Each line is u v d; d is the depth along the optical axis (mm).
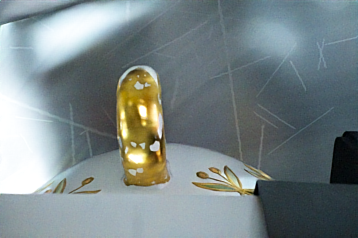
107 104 139
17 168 150
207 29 128
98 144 146
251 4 124
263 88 138
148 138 87
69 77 133
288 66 135
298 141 149
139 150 88
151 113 87
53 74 133
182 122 143
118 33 127
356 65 135
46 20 124
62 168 151
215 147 149
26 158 148
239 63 133
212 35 129
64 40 127
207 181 99
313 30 129
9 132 142
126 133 87
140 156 88
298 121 145
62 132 143
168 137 146
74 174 109
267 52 132
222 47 131
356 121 146
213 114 142
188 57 132
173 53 131
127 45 129
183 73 134
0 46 127
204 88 137
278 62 134
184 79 135
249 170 113
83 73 133
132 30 127
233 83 137
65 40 127
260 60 133
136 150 88
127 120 87
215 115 142
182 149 115
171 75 135
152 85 89
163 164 92
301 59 134
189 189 96
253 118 144
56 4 99
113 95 137
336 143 115
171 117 142
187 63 133
